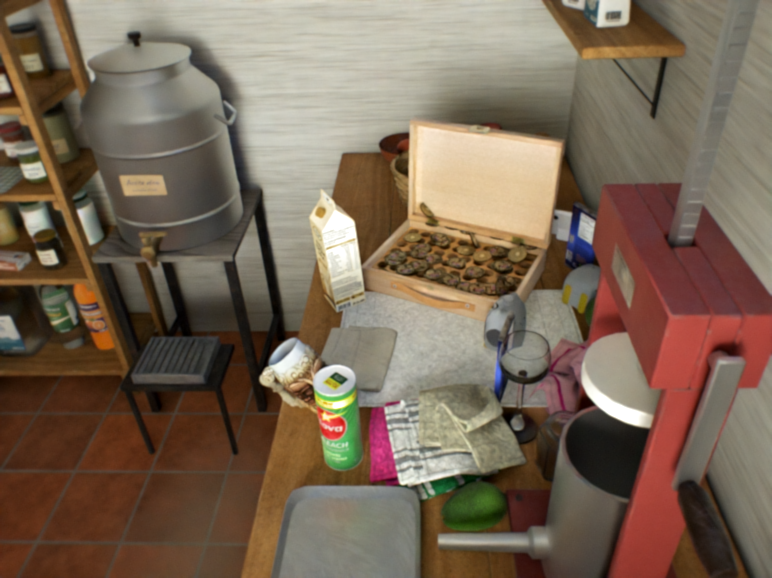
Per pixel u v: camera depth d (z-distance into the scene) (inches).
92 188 88.03
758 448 35.08
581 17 50.74
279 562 36.20
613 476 34.80
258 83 78.59
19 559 71.07
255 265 94.65
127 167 67.29
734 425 37.79
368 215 69.12
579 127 74.61
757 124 34.86
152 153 66.40
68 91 75.50
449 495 39.86
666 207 24.87
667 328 19.77
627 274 23.43
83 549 71.77
